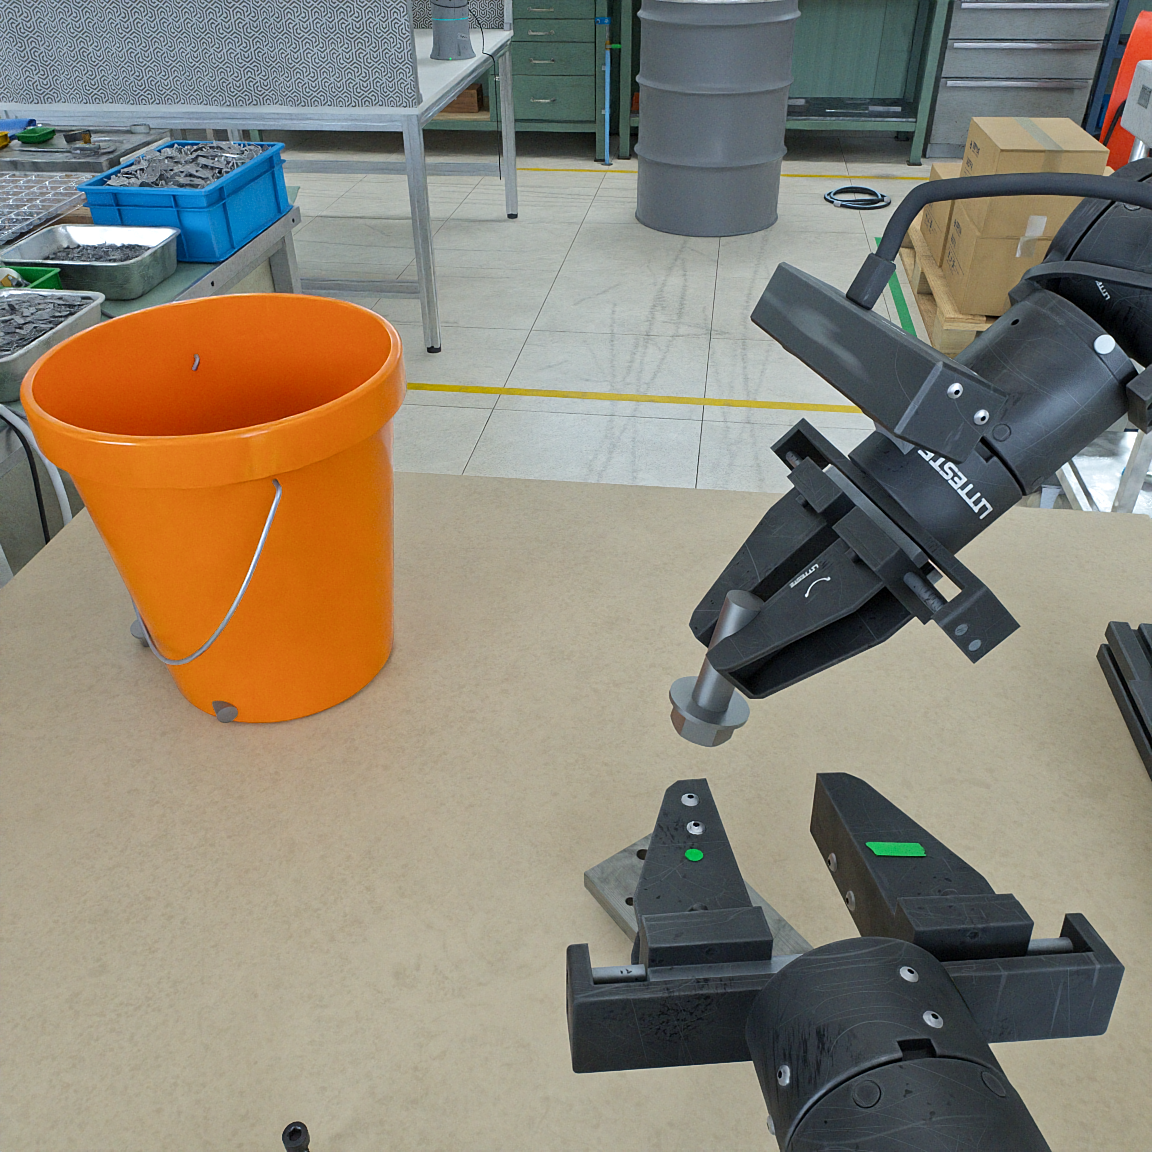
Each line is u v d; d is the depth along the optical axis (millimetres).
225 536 674
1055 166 2800
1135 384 352
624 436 2749
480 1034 592
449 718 810
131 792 750
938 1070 221
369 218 4470
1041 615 909
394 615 922
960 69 4946
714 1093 561
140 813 733
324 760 774
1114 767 757
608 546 1009
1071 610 914
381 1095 563
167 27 2746
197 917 660
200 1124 551
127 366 795
